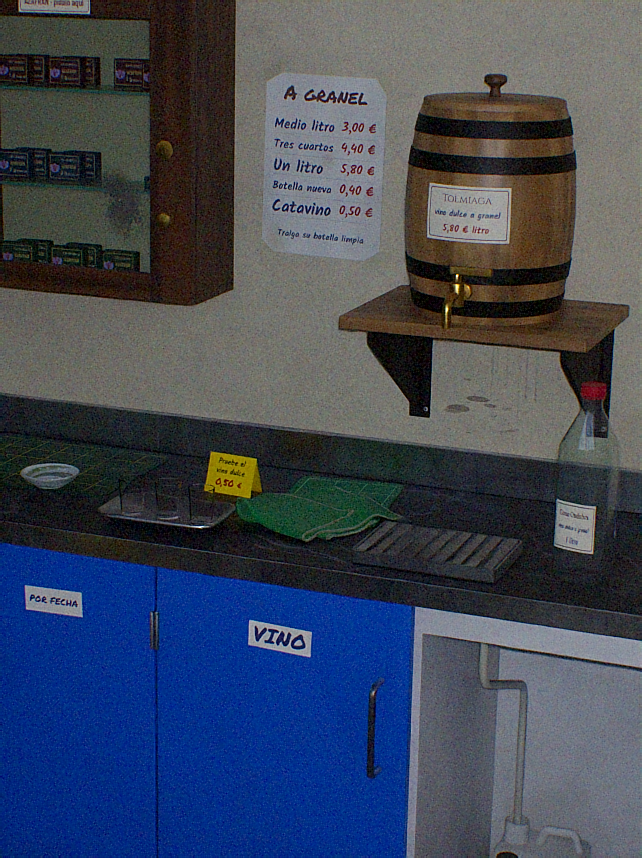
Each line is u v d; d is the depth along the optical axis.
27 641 2.852
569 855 3.011
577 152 2.824
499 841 3.064
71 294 3.214
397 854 2.697
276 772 2.741
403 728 2.643
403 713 2.637
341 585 2.622
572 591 2.552
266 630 2.688
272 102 2.988
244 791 2.770
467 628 2.590
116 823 2.873
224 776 2.777
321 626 2.653
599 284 2.860
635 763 3.020
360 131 2.944
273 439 3.115
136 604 2.762
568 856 3.008
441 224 2.638
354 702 2.663
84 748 2.861
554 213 2.639
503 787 3.120
